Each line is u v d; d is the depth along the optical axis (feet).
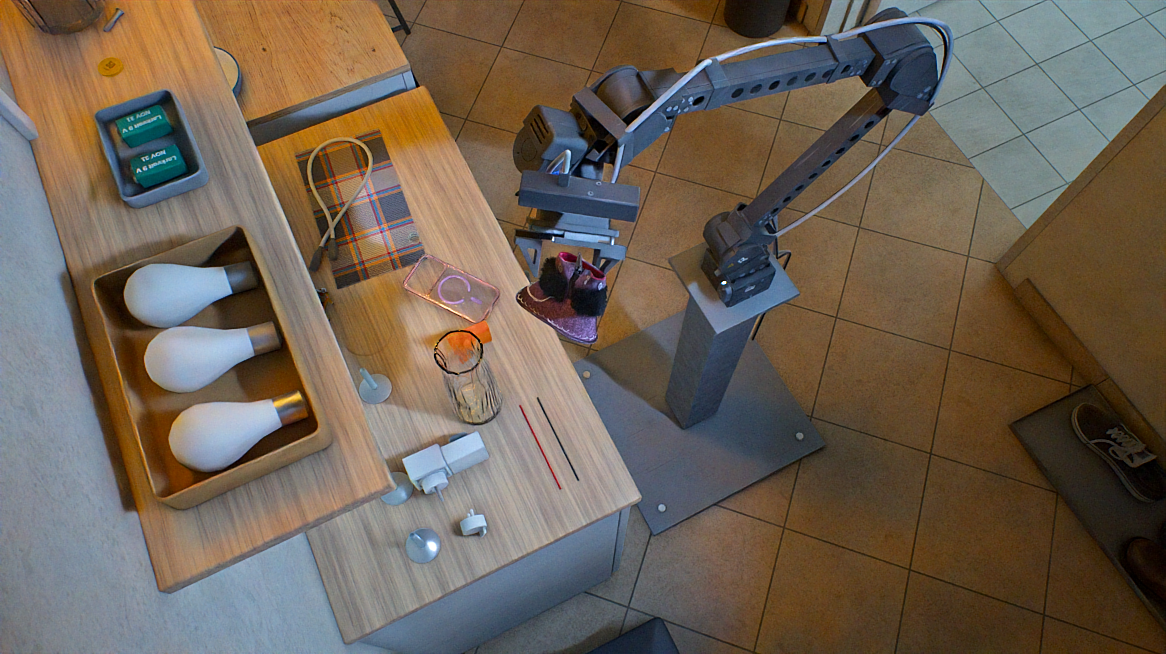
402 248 4.649
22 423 1.961
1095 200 6.398
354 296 4.541
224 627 2.568
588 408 4.267
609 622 6.493
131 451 2.395
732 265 4.449
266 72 5.170
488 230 4.703
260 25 5.321
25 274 2.337
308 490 2.344
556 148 2.939
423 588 3.914
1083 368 7.214
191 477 2.353
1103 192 6.302
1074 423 7.035
